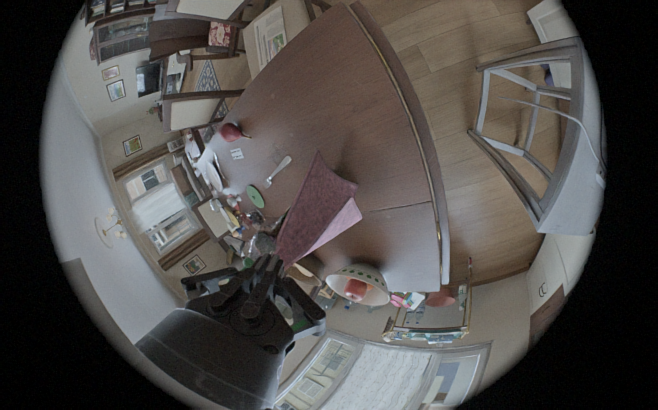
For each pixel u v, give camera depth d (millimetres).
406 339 793
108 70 736
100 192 1013
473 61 548
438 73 698
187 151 2214
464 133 735
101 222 719
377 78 248
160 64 1660
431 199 275
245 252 997
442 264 336
